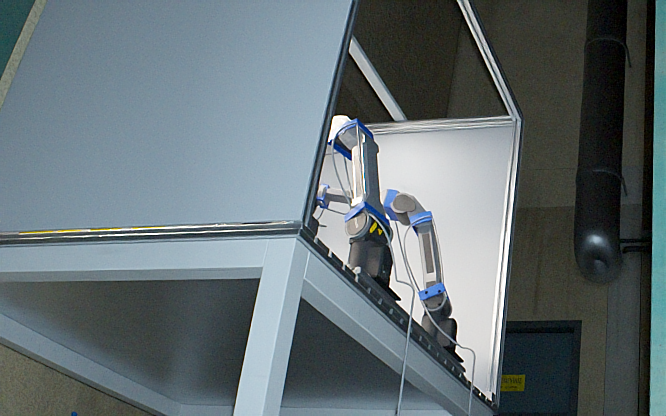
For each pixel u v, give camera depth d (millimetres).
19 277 1411
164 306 1658
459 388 2092
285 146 1411
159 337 1844
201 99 1484
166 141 1451
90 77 1552
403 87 5180
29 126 1518
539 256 5411
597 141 5356
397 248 2641
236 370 2056
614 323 5156
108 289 1584
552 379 5123
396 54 5076
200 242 1363
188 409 2407
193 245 1362
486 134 2796
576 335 5145
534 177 5679
